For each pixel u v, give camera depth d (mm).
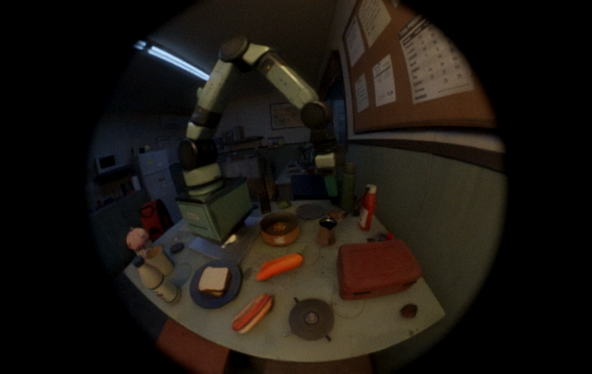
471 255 85
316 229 539
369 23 217
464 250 108
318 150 304
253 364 269
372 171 611
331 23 539
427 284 189
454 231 149
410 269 196
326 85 1105
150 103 1056
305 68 1492
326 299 245
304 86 228
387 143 440
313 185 1151
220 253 393
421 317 112
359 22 264
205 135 326
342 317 191
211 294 236
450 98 113
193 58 717
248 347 127
